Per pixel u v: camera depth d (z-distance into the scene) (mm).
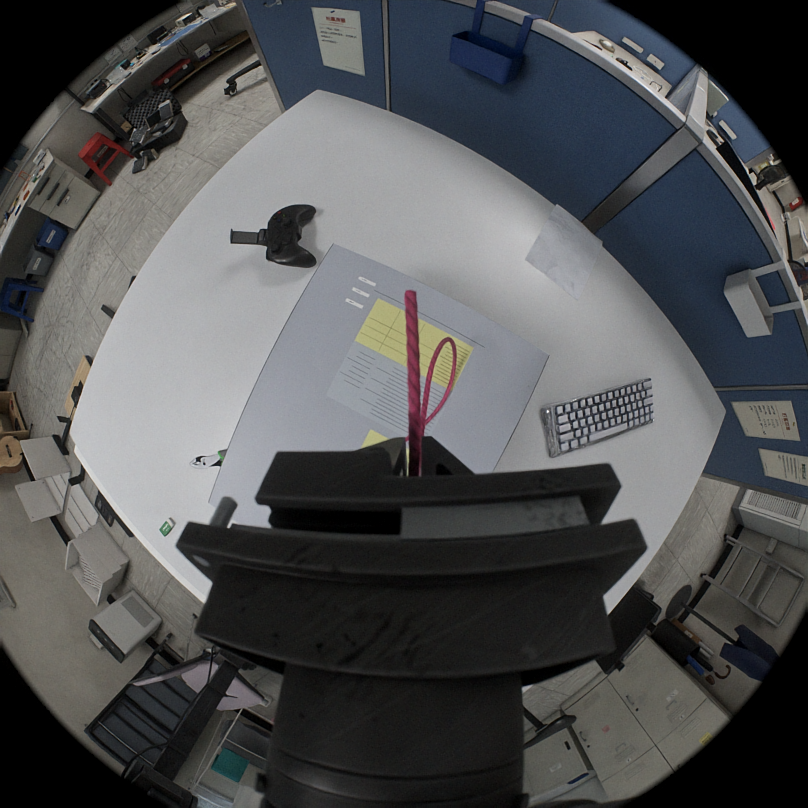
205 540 57
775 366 395
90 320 1437
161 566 1472
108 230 1419
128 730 570
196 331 591
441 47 409
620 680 1249
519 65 353
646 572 1443
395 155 576
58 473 1321
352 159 577
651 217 507
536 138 563
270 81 806
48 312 1441
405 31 388
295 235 536
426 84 575
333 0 298
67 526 1484
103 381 597
